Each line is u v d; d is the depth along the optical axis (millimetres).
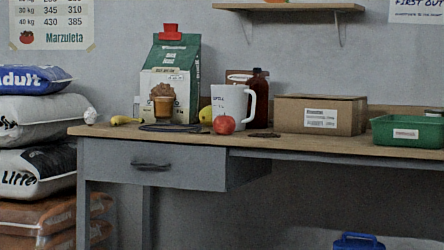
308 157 2340
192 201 3123
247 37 2987
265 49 2968
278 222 2997
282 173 2977
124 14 3176
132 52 3175
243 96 2595
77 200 2643
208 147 2437
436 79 2746
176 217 3154
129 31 3173
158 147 2501
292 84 2939
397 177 2820
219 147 2424
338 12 2856
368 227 2871
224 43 3027
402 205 2820
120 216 3248
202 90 3074
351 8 2662
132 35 3170
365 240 2526
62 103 2884
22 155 2726
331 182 2910
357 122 2561
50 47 3313
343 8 2672
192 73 2811
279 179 2983
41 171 2716
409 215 2813
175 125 2769
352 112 2500
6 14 3385
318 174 2926
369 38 2822
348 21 2845
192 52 2867
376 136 2270
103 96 3238
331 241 2926
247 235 3047
